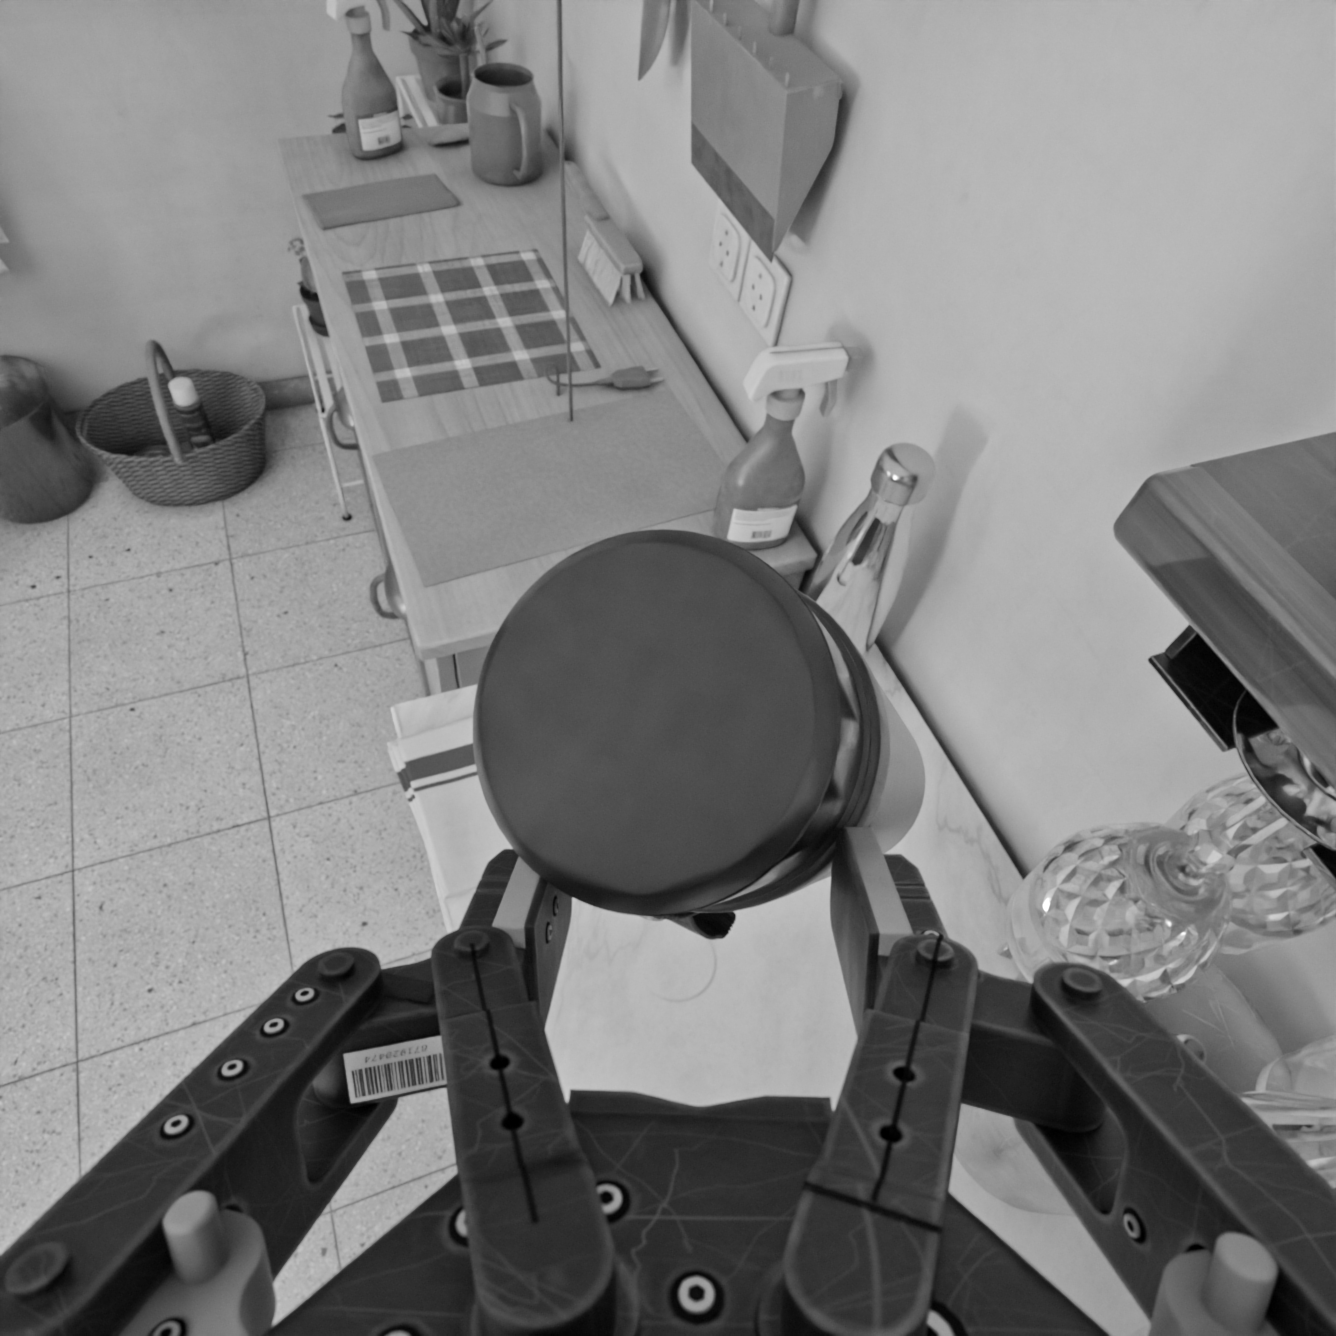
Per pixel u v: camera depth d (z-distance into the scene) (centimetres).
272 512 204.4
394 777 168.1
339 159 131.5
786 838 13.4
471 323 110.1
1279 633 22.1
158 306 195.1
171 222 182.5
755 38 72.3
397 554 87.4
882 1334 6.8
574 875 14.3
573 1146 8.9
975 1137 55.6
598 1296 7.1
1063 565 62.0
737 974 66.4
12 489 186.7
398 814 163.8
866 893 14.3
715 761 13.8
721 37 74.4
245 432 193.5
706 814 13.7
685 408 104.2
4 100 156.7
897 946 12.8
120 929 147.4
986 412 65.6
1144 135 48.3
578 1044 62.5
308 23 163.7
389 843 160.4
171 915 149.5
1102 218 52.1
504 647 15.4
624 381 104.0
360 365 103.8
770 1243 8.4
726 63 75.1
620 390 105.1
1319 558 23.2
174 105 166.5
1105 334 53.9
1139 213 49.7
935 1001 11.6
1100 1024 11.1
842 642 16.9
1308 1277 7.9
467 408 100.9
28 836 155.2
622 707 14.5
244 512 203.7
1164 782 58.1
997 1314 7.7
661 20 90.7
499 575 86.9
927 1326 7.5
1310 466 25.5
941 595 76.4
